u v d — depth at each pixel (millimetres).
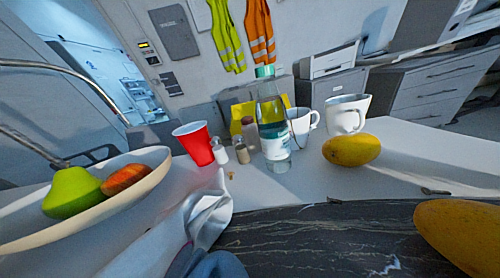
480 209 142
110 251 252
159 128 874
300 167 307
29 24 3825
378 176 250
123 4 1604
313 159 320
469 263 136
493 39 1616
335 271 162
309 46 1701
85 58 4454
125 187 292
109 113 2317
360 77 1301
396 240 176
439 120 1396
